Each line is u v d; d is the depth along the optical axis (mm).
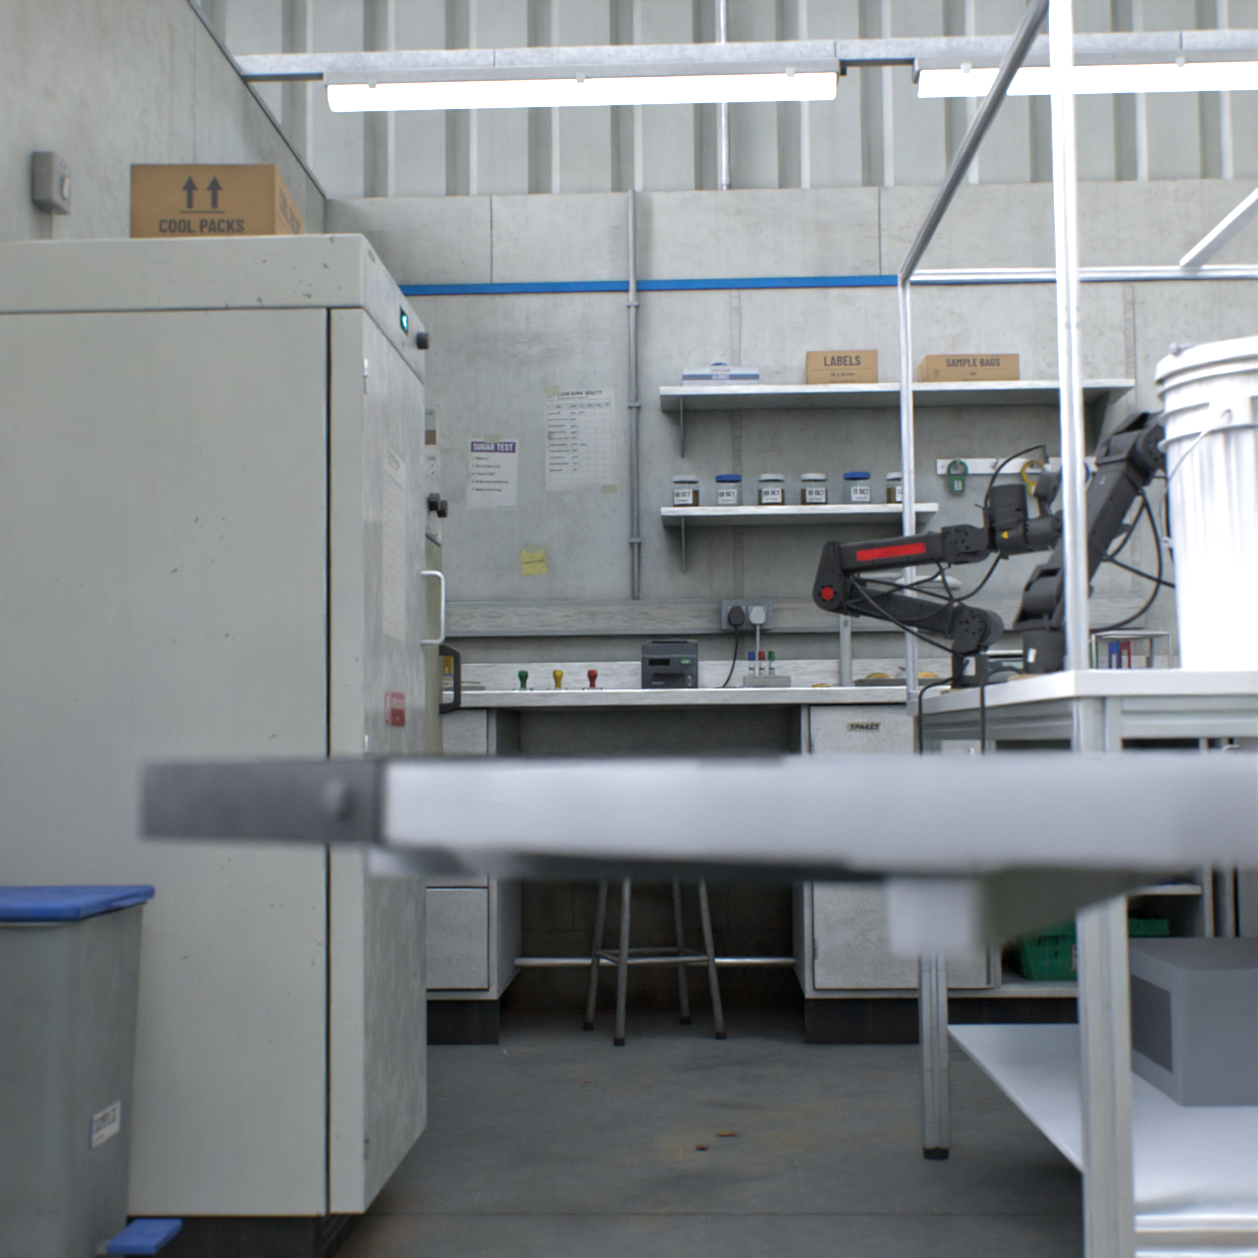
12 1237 2229
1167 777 572
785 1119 3700
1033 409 5329
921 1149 3415
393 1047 2835
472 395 5402
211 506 2651
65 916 2231
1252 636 2211
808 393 5119
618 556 5351
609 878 931
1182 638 2320
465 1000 4674
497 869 960
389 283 2886
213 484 2653
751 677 5073
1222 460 2239
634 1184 3165
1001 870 635
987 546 3020
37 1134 2231
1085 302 5343
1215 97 5462
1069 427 2056
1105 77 4361
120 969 2418
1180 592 2319
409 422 3069
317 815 766
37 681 2645
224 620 2639
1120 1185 2009
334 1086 2590
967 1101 3867
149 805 840
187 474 2656
